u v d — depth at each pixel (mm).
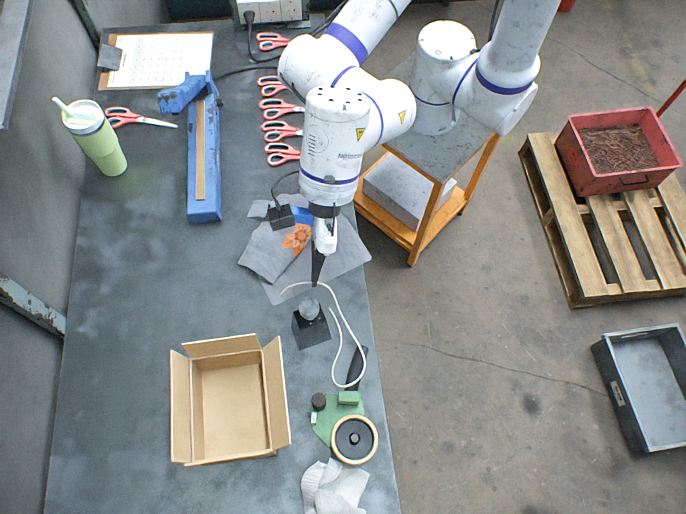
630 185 2071
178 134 1376
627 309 2030
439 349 1948
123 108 1399
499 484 1743
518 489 1737
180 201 1284
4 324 958
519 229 2183
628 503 1722
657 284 1956
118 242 1230
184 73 1466
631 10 2800
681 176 2316
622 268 1960
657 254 1988
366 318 1155
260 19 1513
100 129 1162
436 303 2030
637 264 1968
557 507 1714
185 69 1473
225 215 1267
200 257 1216
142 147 1356
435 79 1410
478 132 1603
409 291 2051
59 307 1178
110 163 1262
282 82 912
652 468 1772
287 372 1099
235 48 1520
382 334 1971
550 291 2059
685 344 1834
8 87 854
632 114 2124
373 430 997
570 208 2075
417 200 1944
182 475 1006
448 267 2100
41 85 1194
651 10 2803
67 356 1107
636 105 2499
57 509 977
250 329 1140
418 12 2769
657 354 1945
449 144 1581
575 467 1770
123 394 1073
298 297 1175
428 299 2037
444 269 2096
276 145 1357
